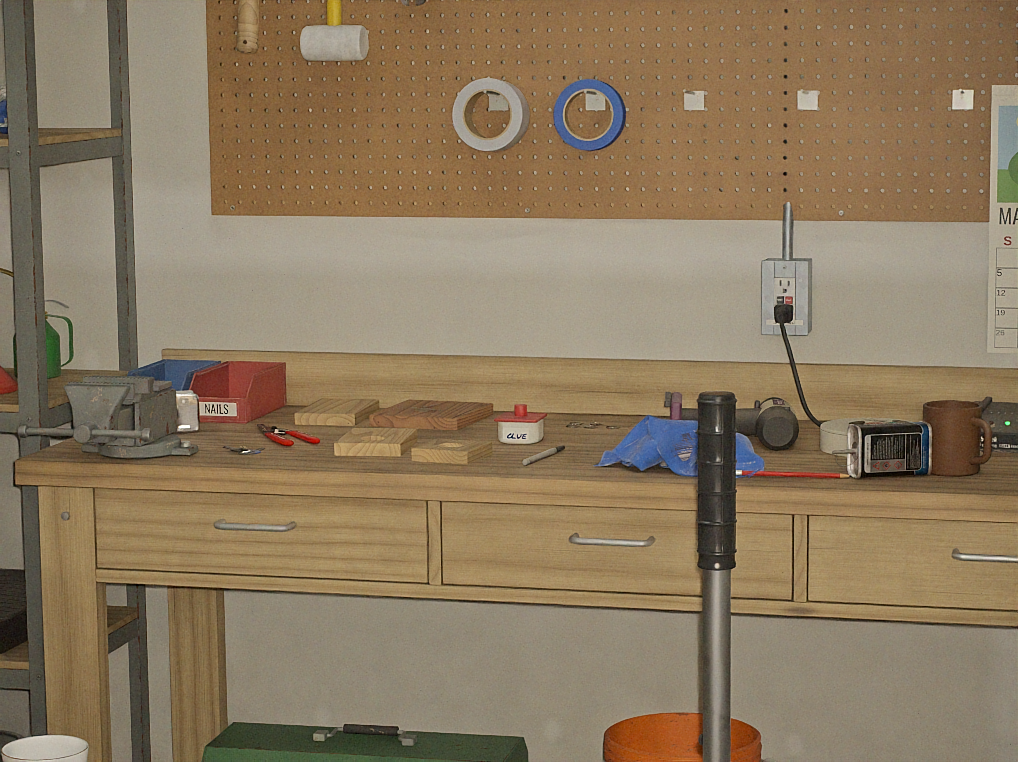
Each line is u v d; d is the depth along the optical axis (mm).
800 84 3870
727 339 3981
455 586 3554
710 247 3967
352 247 4116
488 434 3843
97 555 3686
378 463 3598
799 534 3420
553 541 3508
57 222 4241
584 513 3490
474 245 4064
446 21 3997
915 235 3884
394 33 4021
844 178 3874
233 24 4087
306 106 4075
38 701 3929
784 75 3880
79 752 2384
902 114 3838
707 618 2839
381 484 3523
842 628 4001
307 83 4069
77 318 4257
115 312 4238
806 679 4028
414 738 3855
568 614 4113
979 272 3868
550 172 4015
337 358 4128
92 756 3735
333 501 3581
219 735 3921
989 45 3791
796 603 3433
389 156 4052
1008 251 3797
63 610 3713
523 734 4162
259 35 4078
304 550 3603
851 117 3858
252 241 4158
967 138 3819
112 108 4182
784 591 3435
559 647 4125
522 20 3966
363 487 3531
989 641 3945
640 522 3472
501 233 4049
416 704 4202
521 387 4056
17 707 4391
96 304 4245
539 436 3757
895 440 3426
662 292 3997
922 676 3980
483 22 3982
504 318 4069
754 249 3950
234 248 4168
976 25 3792
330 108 4066
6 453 4326
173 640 4215
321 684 4240
